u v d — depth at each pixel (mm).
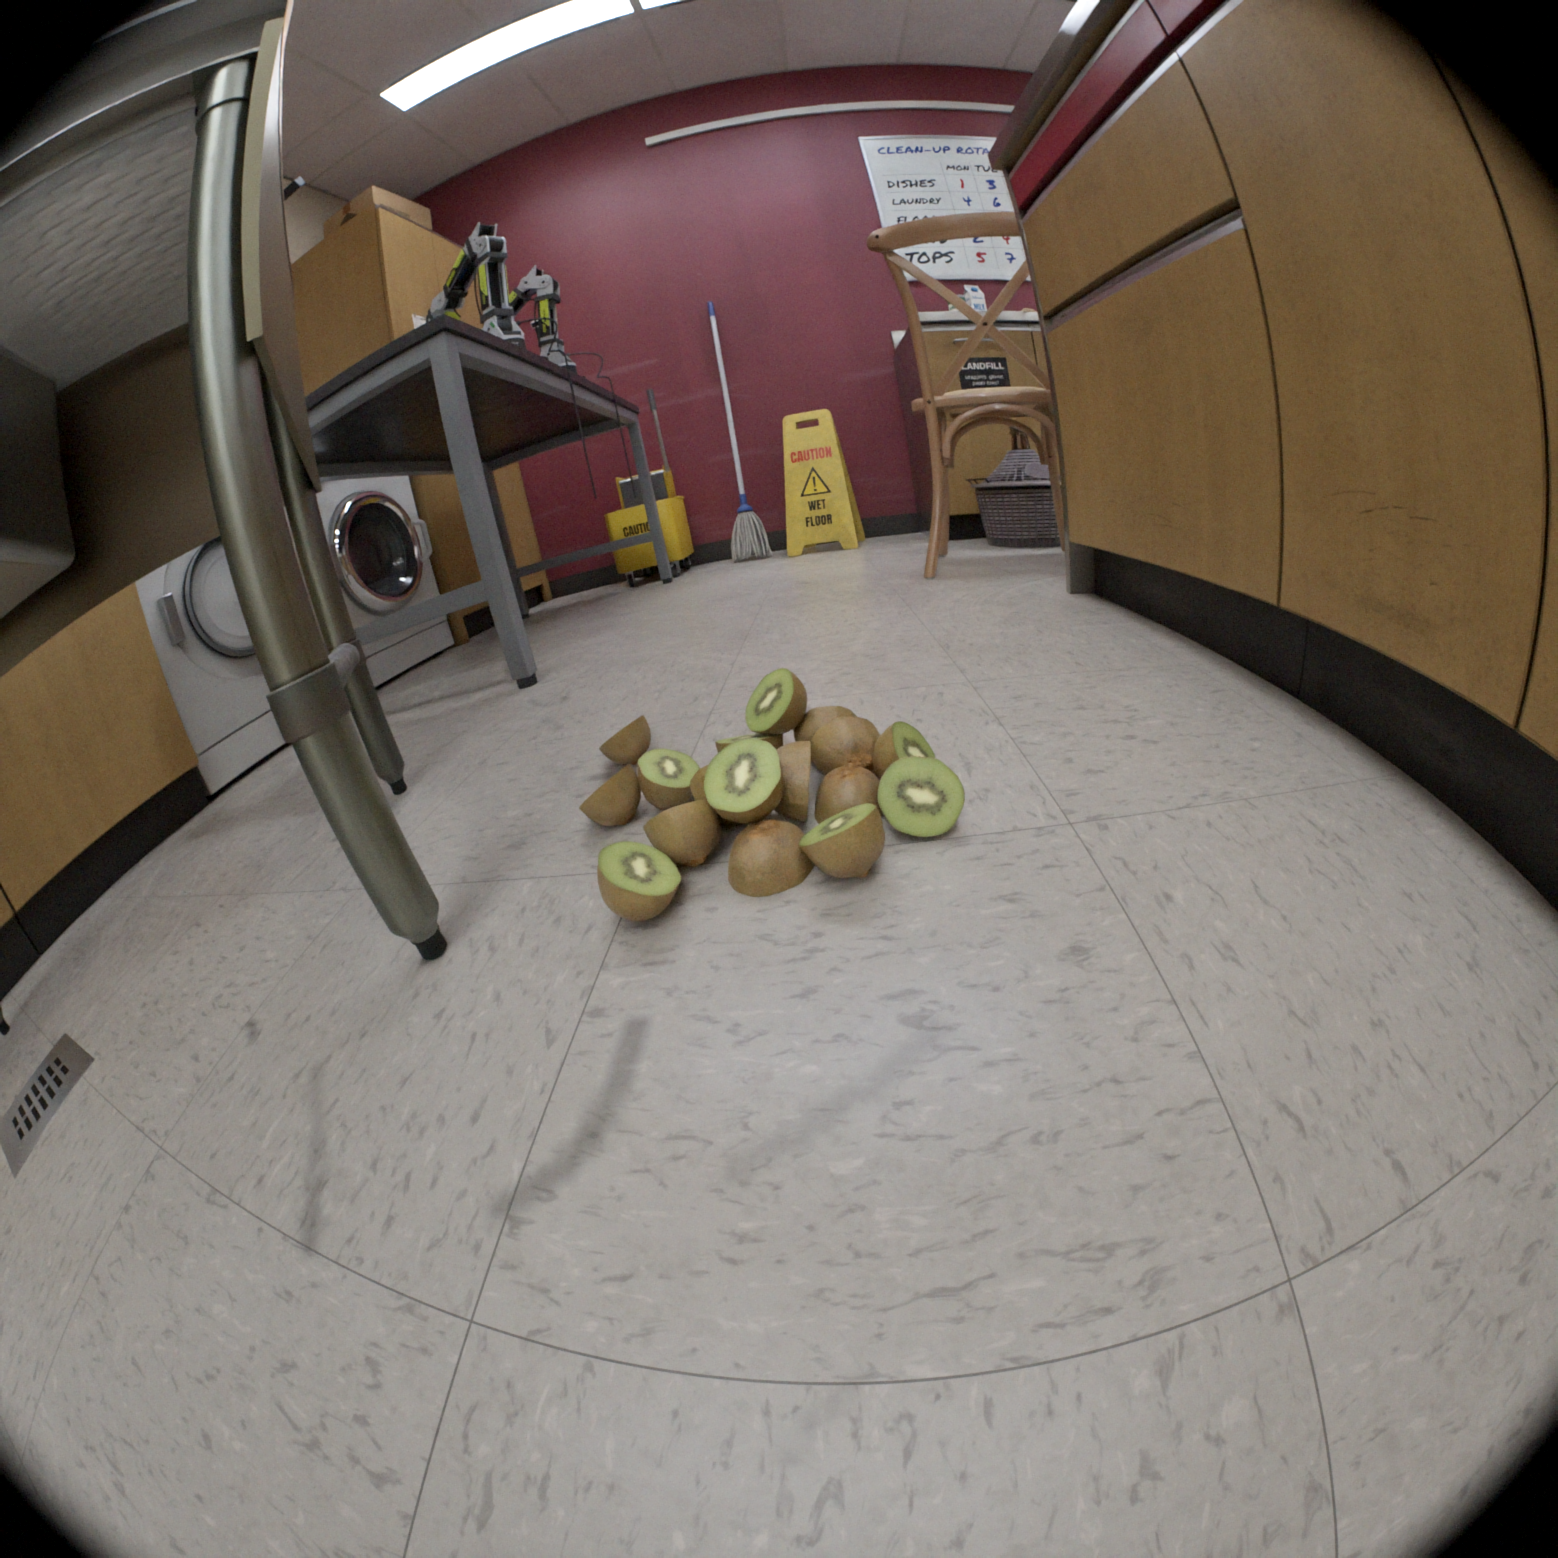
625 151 1537
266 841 627
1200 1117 164
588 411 1613
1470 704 202
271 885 500
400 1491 71
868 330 2037
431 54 586
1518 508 93
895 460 2356
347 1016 305
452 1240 175
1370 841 249
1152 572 712
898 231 826
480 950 351
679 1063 253
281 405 243
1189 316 360
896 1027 249
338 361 1443
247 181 90
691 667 877
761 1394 119
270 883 505
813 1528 74
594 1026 280
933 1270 149
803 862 358
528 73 925
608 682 902
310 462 393
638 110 1382
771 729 460
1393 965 173
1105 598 899
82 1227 115
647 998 293
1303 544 337
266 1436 69
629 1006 290
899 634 843
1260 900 248
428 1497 72
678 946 327
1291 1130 140
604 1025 280
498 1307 149
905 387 2016
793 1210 181
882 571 1470
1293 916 229
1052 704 527
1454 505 150
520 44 720
